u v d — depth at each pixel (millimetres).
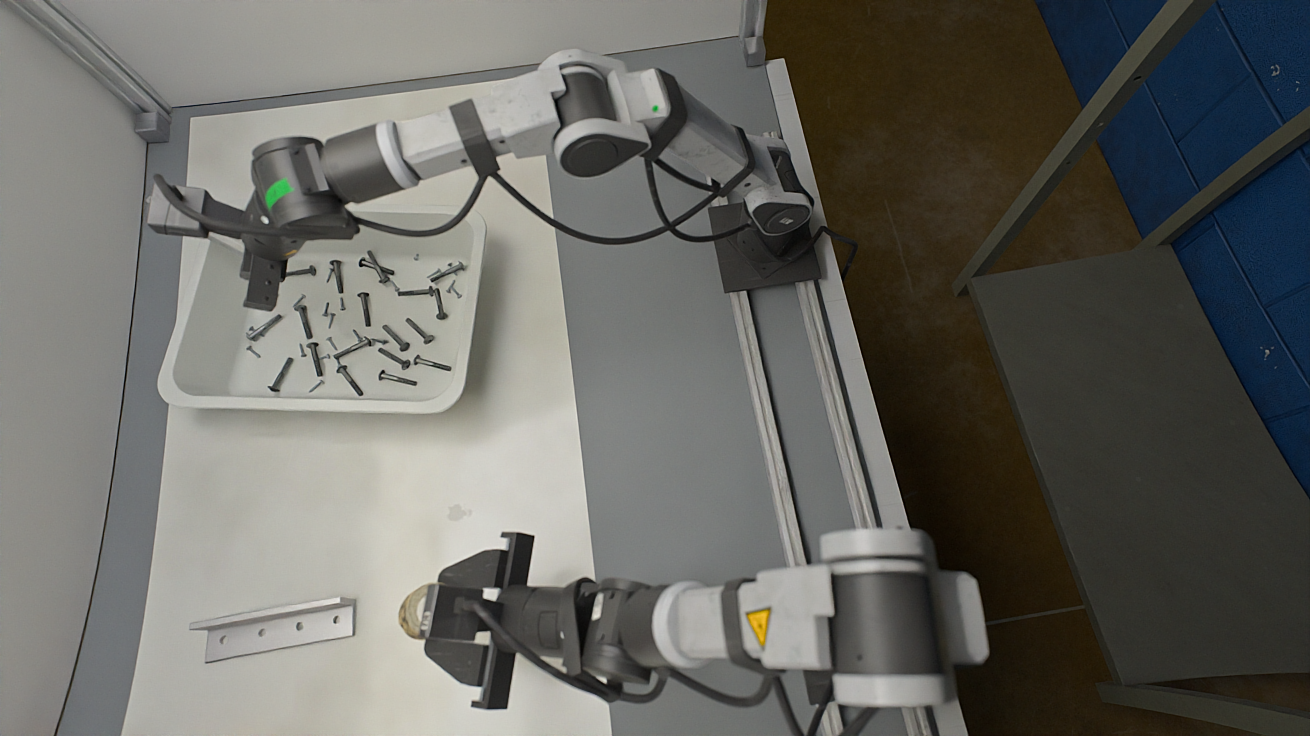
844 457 887
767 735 803
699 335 970
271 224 678
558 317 982
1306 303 1472
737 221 995
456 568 729
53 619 827
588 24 1079
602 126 634
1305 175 1440
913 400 1710
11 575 791
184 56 1035
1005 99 2003
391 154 630
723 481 900
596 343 968
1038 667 1508
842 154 1953
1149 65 1104
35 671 808
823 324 949
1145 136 1782
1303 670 1418
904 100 2009
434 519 890
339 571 871
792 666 442
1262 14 1487
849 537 434
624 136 644
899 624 412
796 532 857
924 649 411
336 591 864
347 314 987
